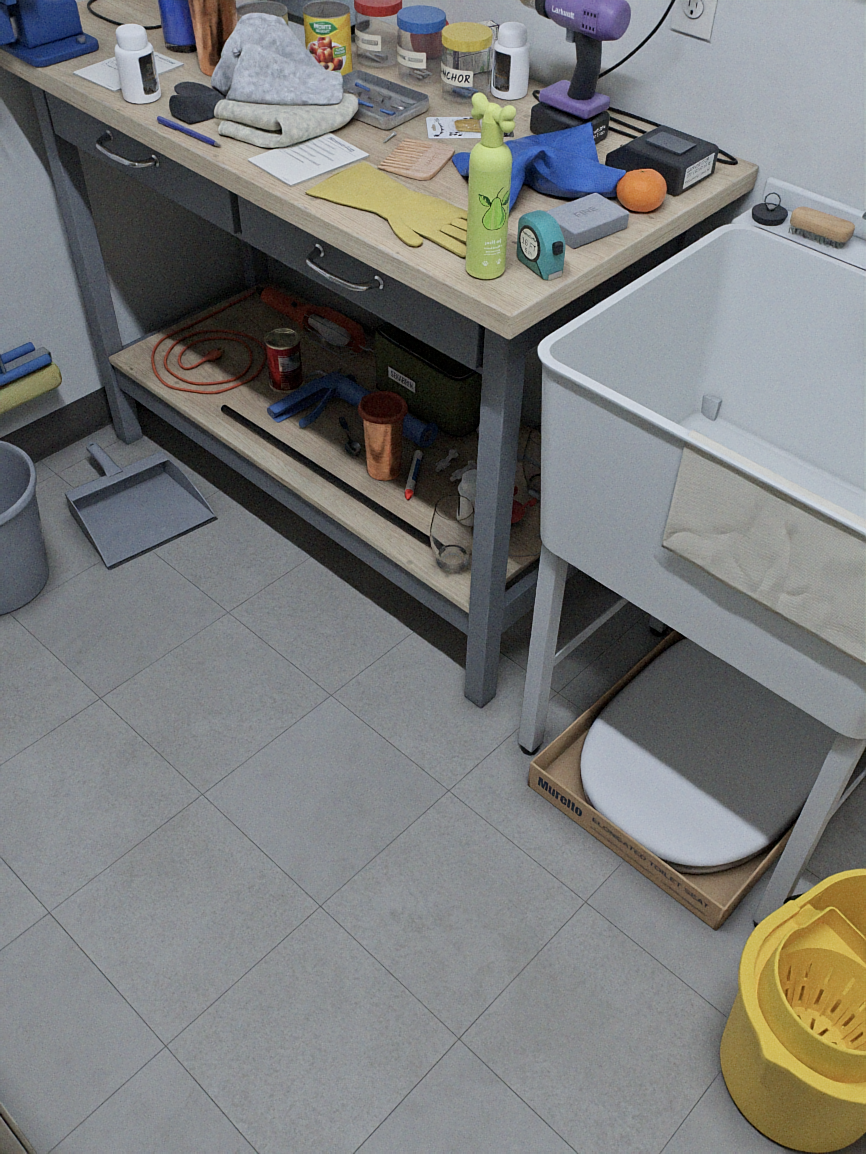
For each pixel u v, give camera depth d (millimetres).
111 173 2329
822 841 1903
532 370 2269
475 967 1736
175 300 2624
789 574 1292
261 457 2204
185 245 2564
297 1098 1598
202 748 2014
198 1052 1641
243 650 2176
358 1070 1626
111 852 1865
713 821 1856
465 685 2079
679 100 1723
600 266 1486
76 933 1766
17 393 2321
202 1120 1576
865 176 1582
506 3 1853
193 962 1735
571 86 1669
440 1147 1556
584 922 1791
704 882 1840
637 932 1781
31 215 2245
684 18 1644
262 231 1768
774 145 1652
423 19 1799
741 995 1451
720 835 1839
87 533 2360
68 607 2248
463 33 1761
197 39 1835
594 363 1520
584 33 1602
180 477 2478
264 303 2591
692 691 2046
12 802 1930
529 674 1865
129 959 1737
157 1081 1612
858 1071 1365
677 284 1588
